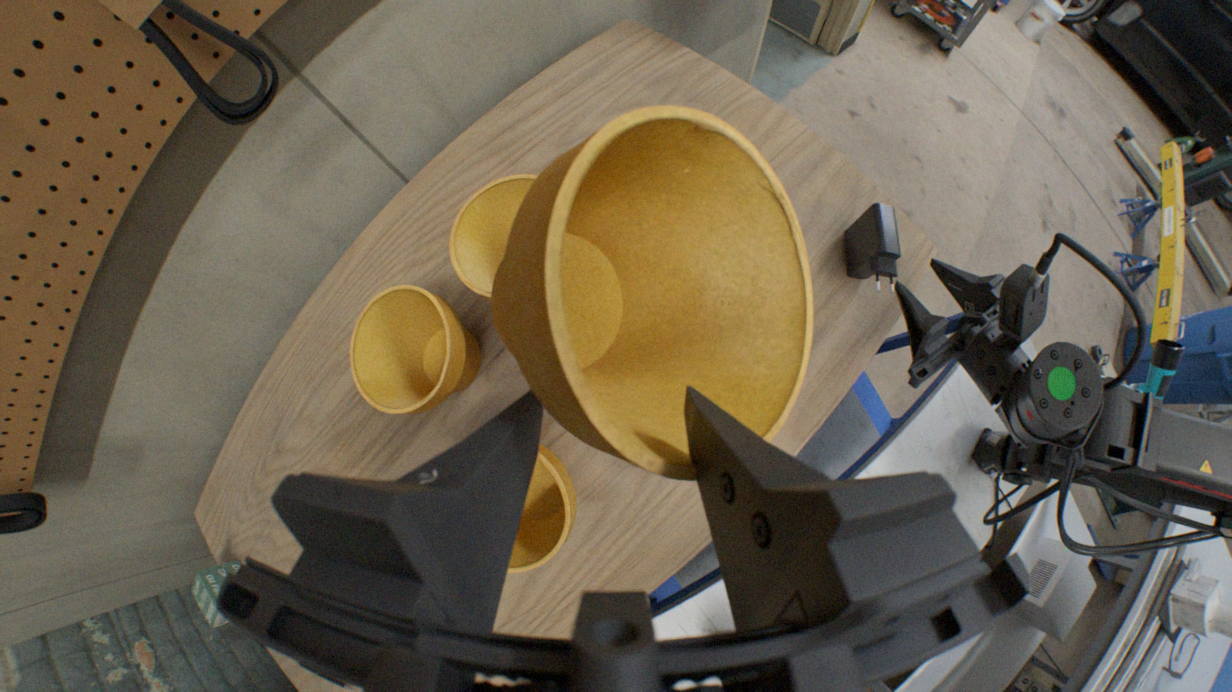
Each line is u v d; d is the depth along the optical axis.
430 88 0.420
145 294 0.233
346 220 0.475
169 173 0.196
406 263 0.456
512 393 0.415
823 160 0.432
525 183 0.346
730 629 0.389
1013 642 0.709
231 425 0.485
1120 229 1.139
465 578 0.067
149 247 0.214
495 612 0.081
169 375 0.313
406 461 0.412
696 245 0.180
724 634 0.052
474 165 0.472
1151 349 0.828
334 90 0.312
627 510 0.383
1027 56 1.444
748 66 1.009
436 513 0.059
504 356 0.423
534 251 0.090
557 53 0.528
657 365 0.190
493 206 0.364
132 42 0.088
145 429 0.297
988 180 1.303
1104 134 1.264
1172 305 0.660
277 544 0.405
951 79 1.429
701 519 0.375
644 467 0.098
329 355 0.446
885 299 0.395
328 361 0.444
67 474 0.182
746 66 1.000
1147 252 1.075
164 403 0.320
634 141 0.115
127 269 0.198
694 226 0.174
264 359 0.489
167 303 0.269
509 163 0.467
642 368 0.193
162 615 0.399
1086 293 1.128
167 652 0.348
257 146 0.276
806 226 0.419
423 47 0.358
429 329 0.419
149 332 0.257
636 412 0.157
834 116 1.421
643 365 0.194
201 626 0.477
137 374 0.259
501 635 0.051
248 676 0.489
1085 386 0.123
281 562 0.399
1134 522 0.820
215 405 0.427
